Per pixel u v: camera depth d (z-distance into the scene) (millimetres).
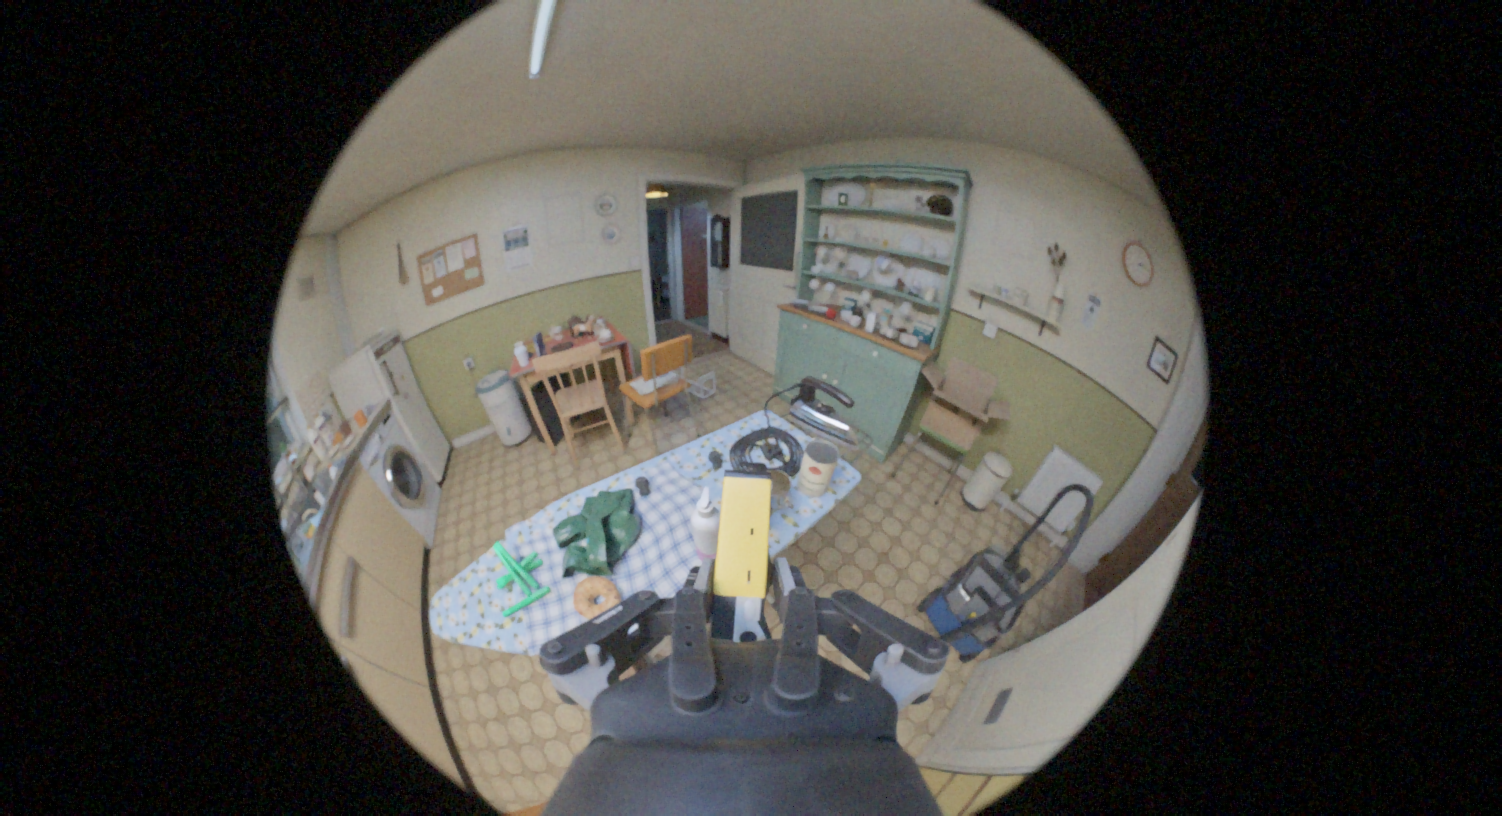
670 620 91
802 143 1623
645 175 1794
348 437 430
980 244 1067
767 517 138
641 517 506
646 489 551
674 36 376
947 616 725
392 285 811
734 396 2575
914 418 1910
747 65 621
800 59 536
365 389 646
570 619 309
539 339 1458
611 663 58
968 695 430
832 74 613
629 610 83
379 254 596
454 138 446
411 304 1016
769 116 1187
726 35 396
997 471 1205
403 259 805
